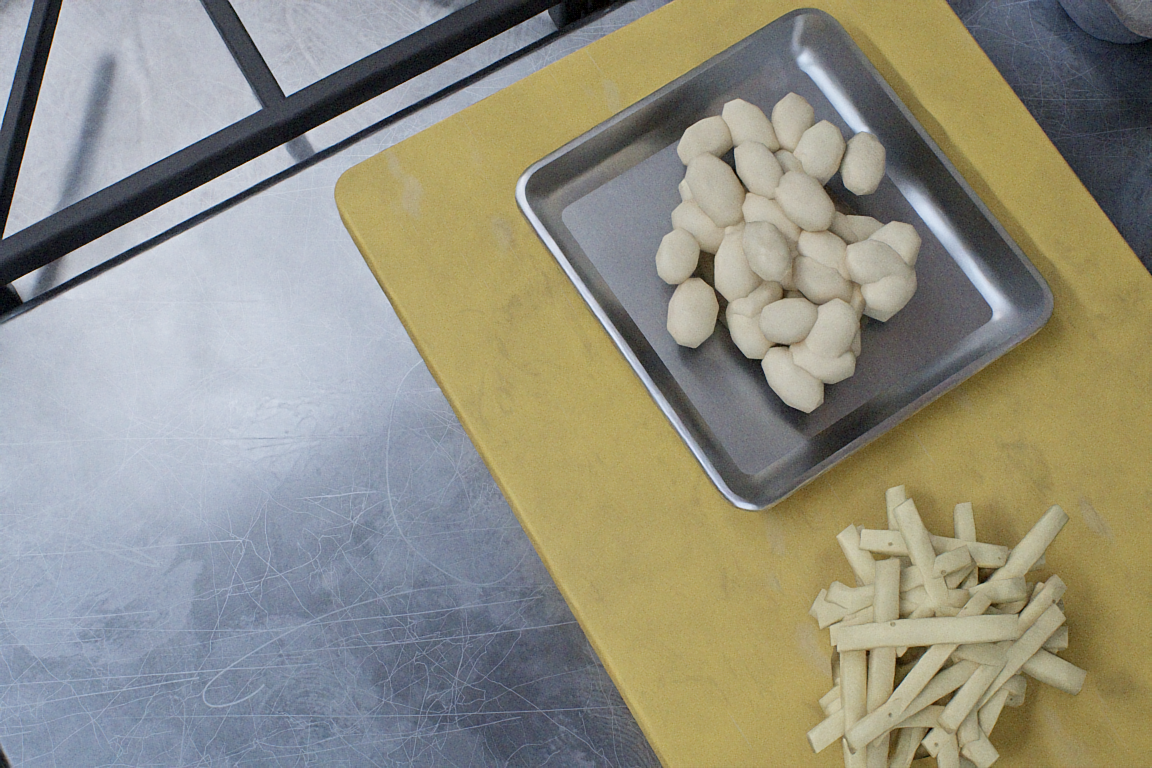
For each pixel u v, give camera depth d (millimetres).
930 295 618
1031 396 607
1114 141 663
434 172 633
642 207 628
